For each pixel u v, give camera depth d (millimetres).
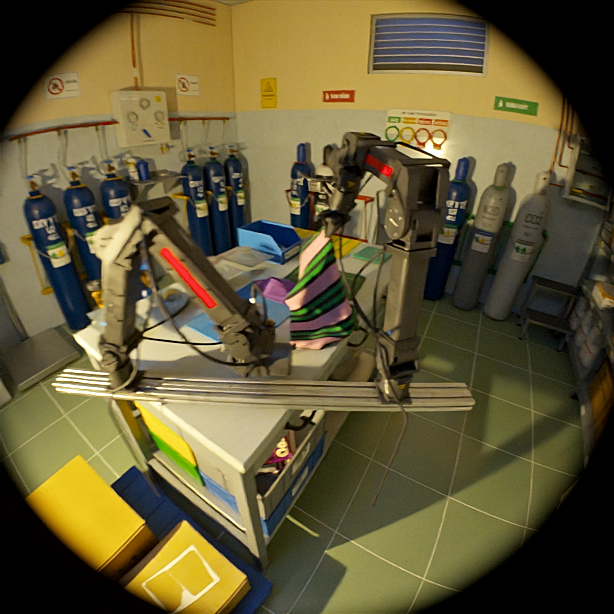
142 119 2302
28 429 1472
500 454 1421
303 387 656
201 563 820
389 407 632
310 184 755
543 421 1575
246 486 629
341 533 1143
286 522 1182
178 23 2346
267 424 608
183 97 2696
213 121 3092
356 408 632
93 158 2202
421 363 2036
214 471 911
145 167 2568
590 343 1725
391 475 1362
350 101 2597
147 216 393
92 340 826
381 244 3064
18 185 1794
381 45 2298
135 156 2501
